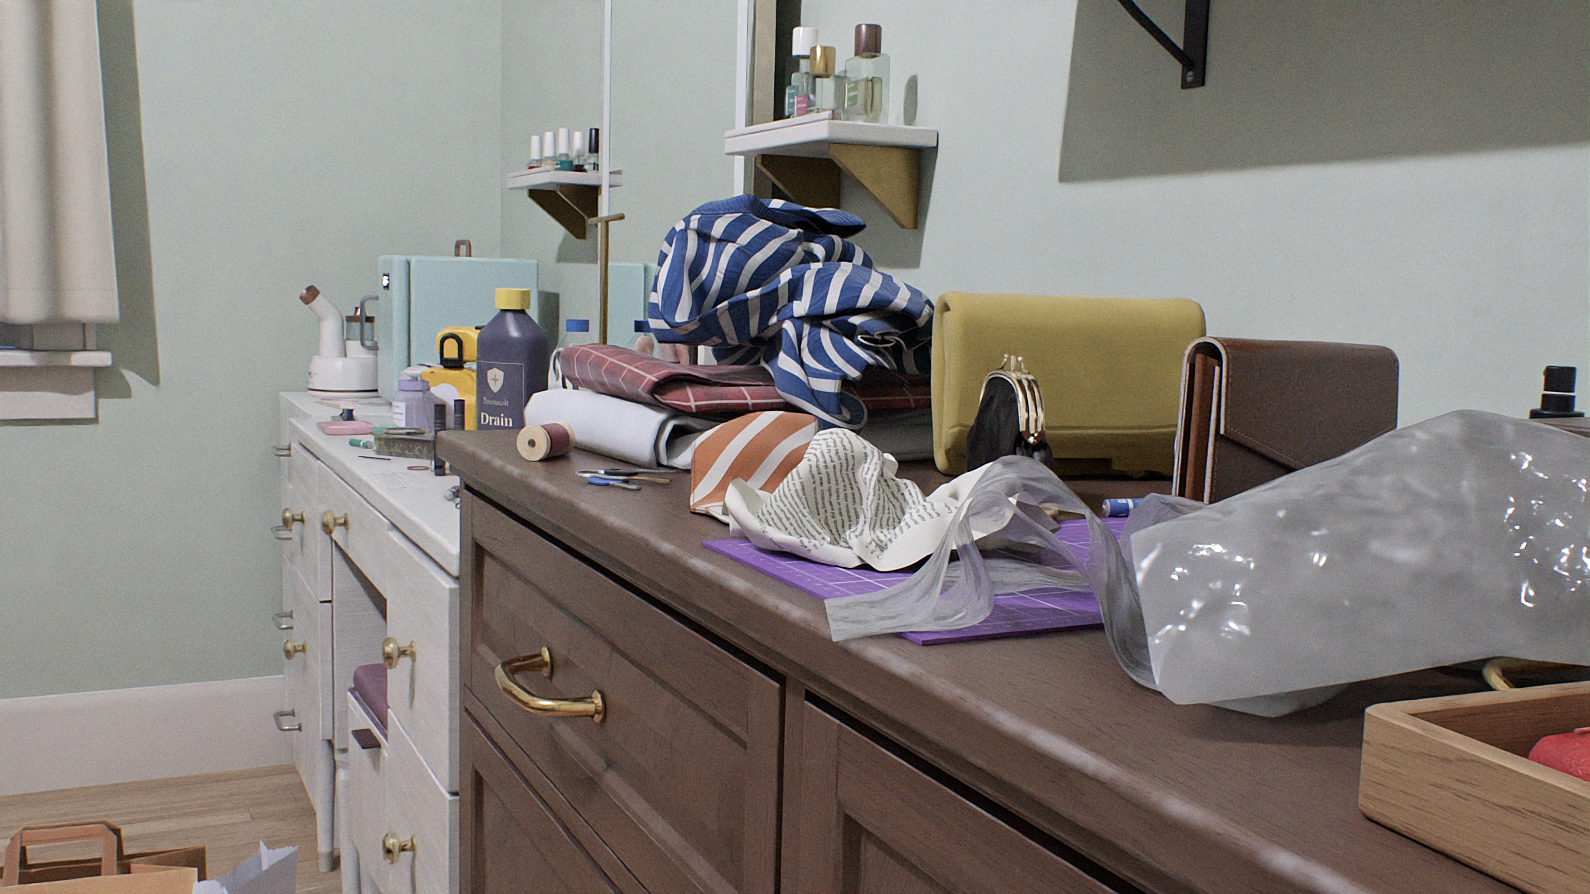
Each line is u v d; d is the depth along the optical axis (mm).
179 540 2828
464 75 2953
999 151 1366
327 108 2849
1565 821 333
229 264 2807
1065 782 446
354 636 2125
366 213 2904
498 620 1144
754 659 716
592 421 1127
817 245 1162
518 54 2862
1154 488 1021
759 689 691
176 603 2839
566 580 972
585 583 934
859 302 1059
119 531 2780
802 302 1081
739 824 733
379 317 2620
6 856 1784
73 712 2773
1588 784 334
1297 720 480
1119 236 1211
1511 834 347
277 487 2894
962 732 499
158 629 2831
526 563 1061
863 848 618
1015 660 546
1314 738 462
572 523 900
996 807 523
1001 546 744
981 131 1393
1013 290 1351
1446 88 917
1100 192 1232
